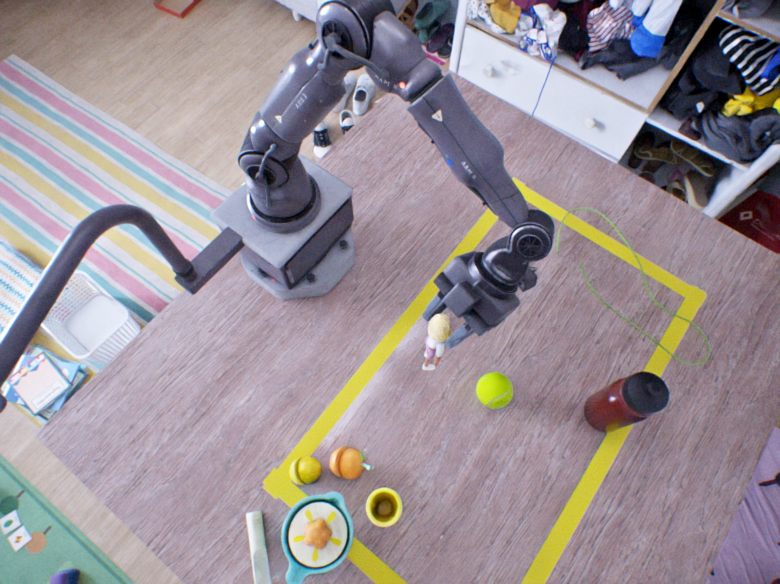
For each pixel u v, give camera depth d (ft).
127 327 5.987
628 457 3.020
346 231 3.426
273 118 2.217
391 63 1.680
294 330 3.295
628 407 2.579
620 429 3.085
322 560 2.630
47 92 7.896
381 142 3.930
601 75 5.767
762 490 4.034
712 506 2.920
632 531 2.858
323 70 1.899
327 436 3.030
